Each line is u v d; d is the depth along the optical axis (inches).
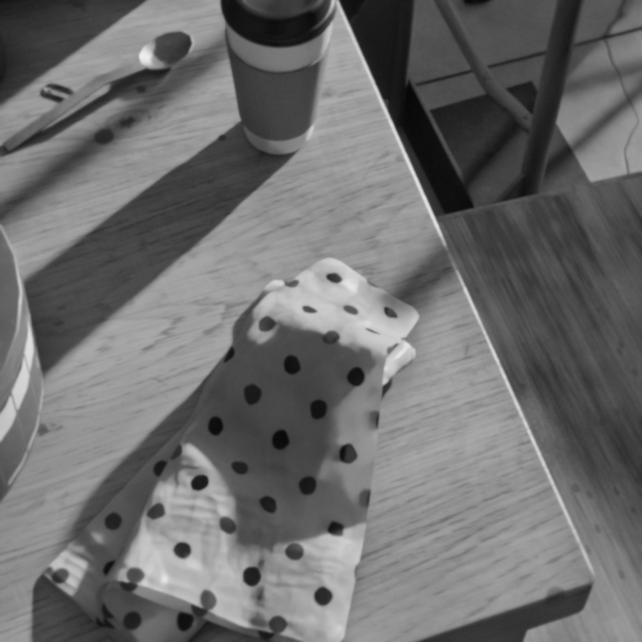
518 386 41.65
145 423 27.14
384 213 30.43
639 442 40.65
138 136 31.52
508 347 42.47
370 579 25.36
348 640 24.67
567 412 41.17
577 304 43.50
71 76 32.55
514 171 70.80
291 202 30.53
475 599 25.21
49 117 31.45
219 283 29.18
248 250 29.72
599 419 41.07
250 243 29.83
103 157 31.12
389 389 27.77
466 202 65.83
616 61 75.94
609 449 40.48
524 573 25.53
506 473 26.74
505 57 75.90
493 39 76.69
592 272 44.25
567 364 42.17
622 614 37.52
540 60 75.84
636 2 78.71
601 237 45.09
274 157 31.29
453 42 76.47
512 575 25.50
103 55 32.98
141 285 29.09
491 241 44.87
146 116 31.89
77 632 24.62
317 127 31.86
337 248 29.82
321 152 31.42
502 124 72.67
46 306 28.70
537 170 55.05
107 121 31.76
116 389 27.57
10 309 24.92
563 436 40.69
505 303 43.44
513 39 76.73
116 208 30.28
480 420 27.41
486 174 70.62
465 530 26.00
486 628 25.22
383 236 30.05
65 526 25.80
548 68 50.95
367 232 30.11
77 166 30.94
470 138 72.04
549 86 51.44
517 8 78.19
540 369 42.03
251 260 29.56
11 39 33.18
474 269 44.19
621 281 44.07
